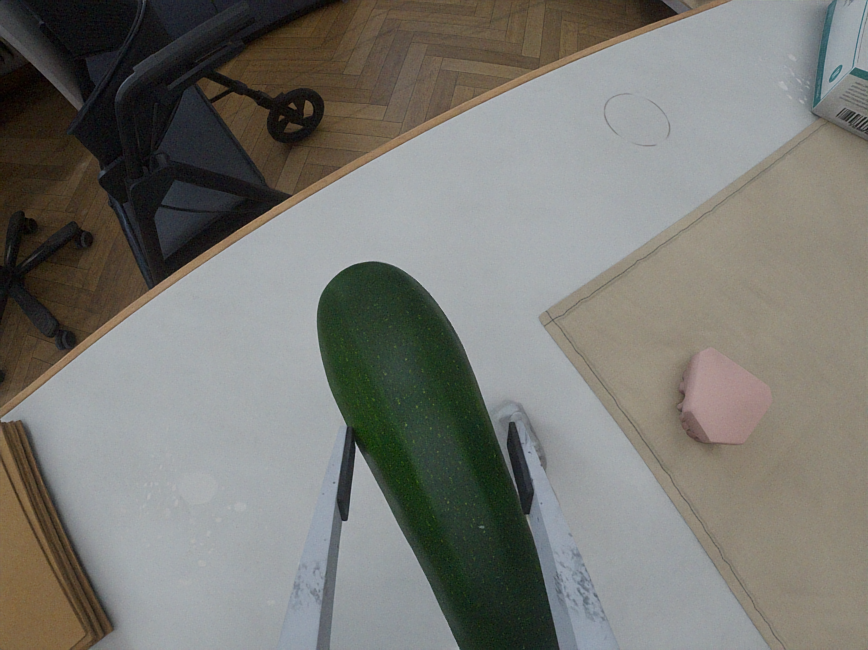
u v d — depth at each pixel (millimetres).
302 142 1454
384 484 150
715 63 433
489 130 404
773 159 391
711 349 304
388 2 1674
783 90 423
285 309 358
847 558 279
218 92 1555
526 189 384
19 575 268
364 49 1583
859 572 276
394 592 294
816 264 356
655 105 412
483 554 135
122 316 362
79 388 343
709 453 312
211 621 287
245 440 328
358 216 381
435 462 140
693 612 278
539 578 141
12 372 1248
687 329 342
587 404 329
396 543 304
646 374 333
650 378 332
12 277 1197
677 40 444
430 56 1557
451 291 358
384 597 293
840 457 303
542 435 324
